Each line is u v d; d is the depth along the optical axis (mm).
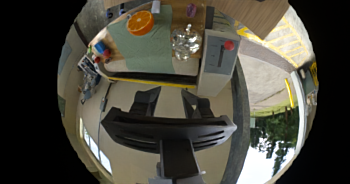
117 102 707
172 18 217
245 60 1335
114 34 246
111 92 776
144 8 166
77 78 693
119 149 445
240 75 668
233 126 72
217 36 252
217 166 397
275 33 528
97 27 611
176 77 607
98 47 278
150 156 460
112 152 399
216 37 253
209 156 457
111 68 519
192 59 402
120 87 802
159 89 138
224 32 249
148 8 170
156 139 52
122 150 447
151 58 422
